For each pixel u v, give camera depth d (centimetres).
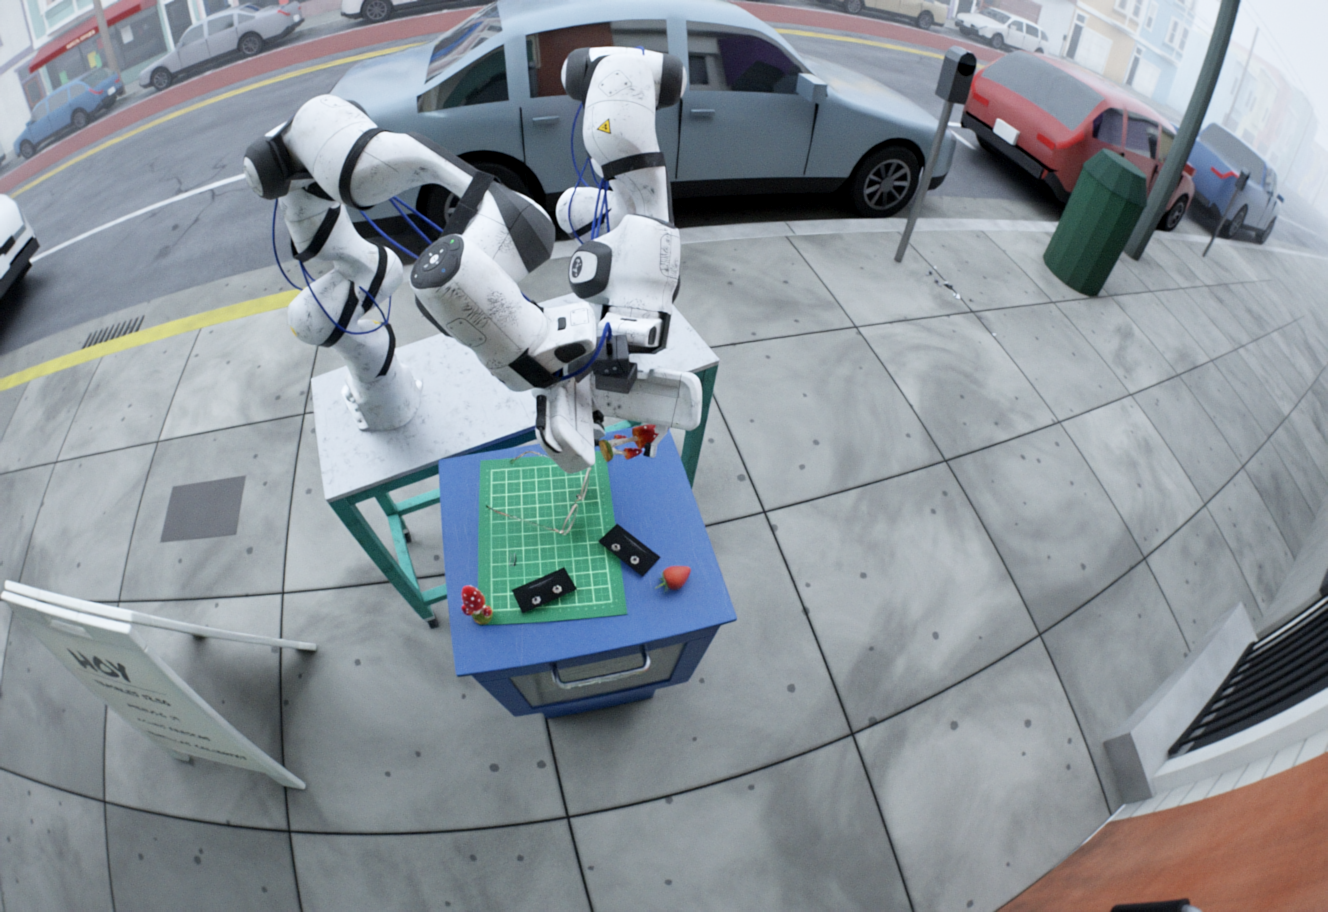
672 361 133.2
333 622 165.6
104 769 107.7
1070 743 129.0
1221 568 163.8
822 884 112.0
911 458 217.9
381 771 133.6
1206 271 392.2
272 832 112.4
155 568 168.4
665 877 116.9
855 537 193.6
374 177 60.4
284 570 177.2
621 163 78.2
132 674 83.7
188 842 100.7
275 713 140.5
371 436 116.1
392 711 147.4
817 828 124.9
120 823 95.4
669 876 117.1
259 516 190.7
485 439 116.6
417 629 167.3
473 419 120.1
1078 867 87.5
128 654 78.2
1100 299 314.6
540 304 146.5
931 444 222.9
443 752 140.3
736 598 178.6
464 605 71.9
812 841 122.1
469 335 54.5
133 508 185.4
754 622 172.7
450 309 51.9
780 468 214.6
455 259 50.7
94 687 91.2
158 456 205.8
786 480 210.8
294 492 199.6
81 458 200.0
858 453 219.7
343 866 109.9
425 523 194.6
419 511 197.8
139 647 76.4
